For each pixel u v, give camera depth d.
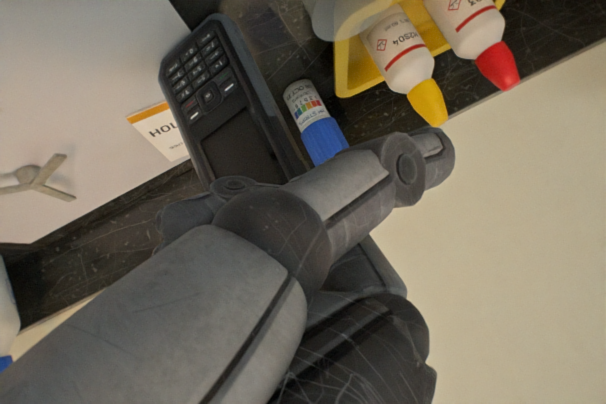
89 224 0.386
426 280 0.341
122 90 0.223
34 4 0.151
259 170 0.182
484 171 0.347
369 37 0.260
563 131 0.340
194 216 0.072
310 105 0.299
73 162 0.270
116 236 0.379
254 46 0.242
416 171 0.062
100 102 0.224
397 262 0.348
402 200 0.060
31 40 0.165
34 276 0.388
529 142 0.344
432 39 0.306
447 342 0.330
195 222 0.072
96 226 0.384
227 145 0.191
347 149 0.067
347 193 0.051
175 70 0.204
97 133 0.251
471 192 0.346
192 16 0.196
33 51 0.171
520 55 0.338
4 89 0.183
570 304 0.318
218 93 0.190
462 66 0.346
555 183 0.335
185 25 0.198
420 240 0.347
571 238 0.326
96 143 0.261
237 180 0.084
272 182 0.179
